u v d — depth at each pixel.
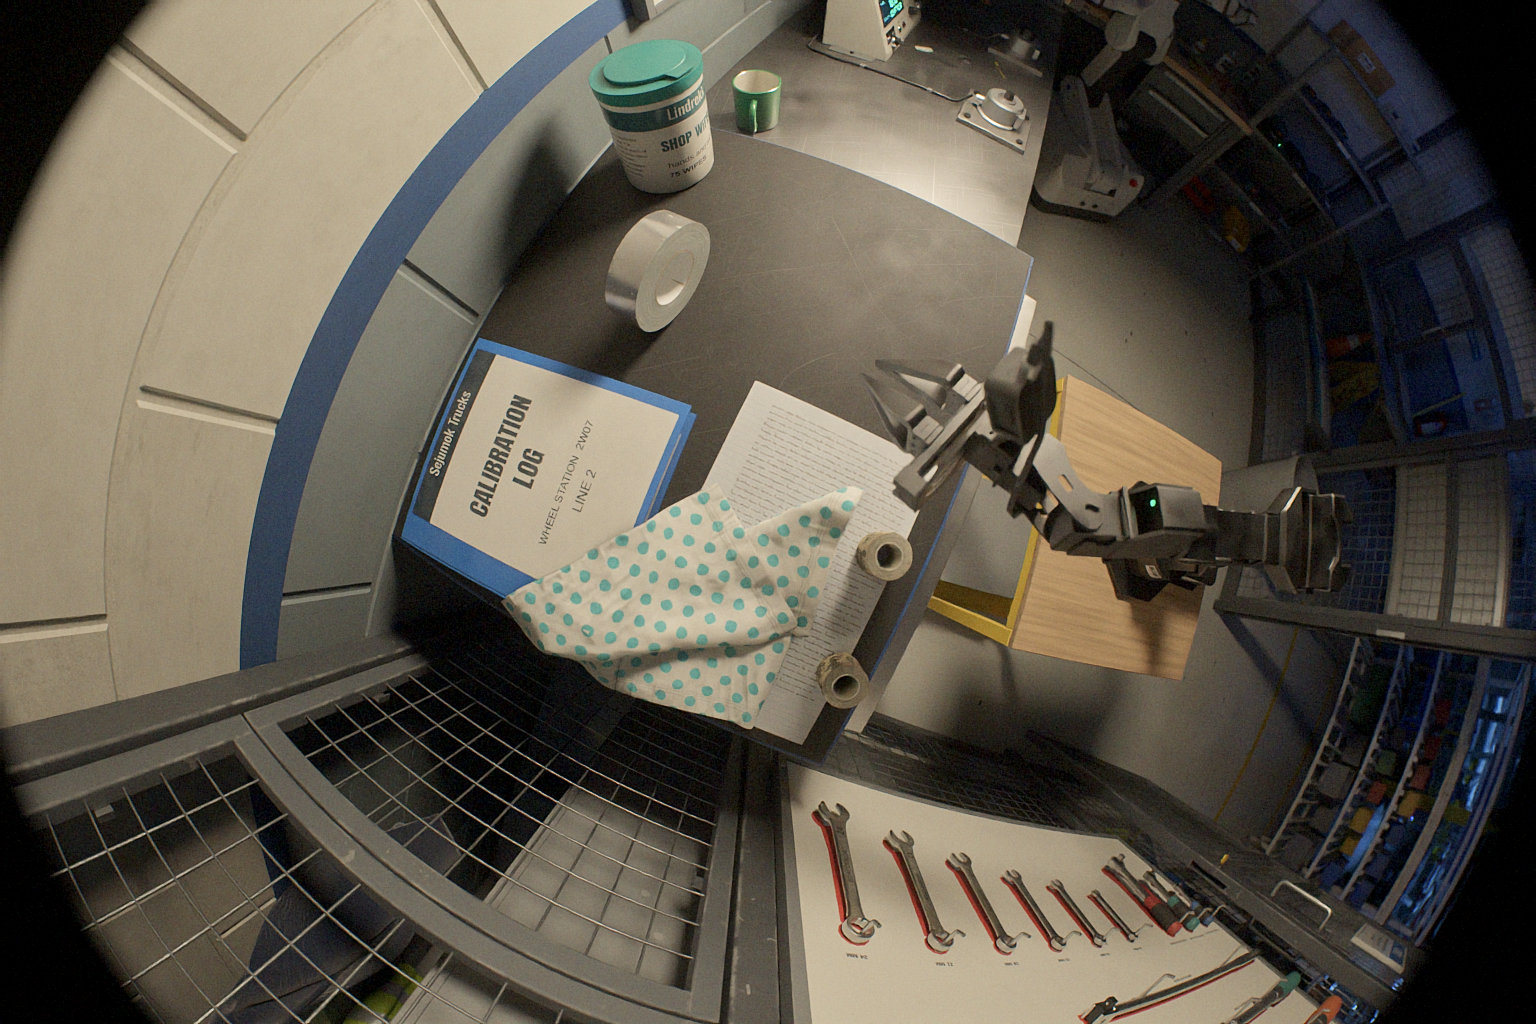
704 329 0.496
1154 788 1.270
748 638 0.465
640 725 0.969
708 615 0.474
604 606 0.428
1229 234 1.368
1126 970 0.264
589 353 0.495
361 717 0.498
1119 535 0.260
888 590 0.486
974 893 0.470
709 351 0.495
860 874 0.472
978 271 0.501
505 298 0.498
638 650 0.451
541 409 0.449
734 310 0.497
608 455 0.447
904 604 0.486
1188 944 0.286
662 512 0.465
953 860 0.533
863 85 0.620
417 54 0.174
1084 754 1.362
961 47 0.630
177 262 0.092
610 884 0.466
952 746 1.352
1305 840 0.810
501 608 0.484
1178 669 0.610
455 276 0.413
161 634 0.143
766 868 0.462
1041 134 0.619
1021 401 0.222
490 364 0.452
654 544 0.457
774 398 0.493
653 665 0.480
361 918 0.363
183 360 0.133
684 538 0.479
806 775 0.723
